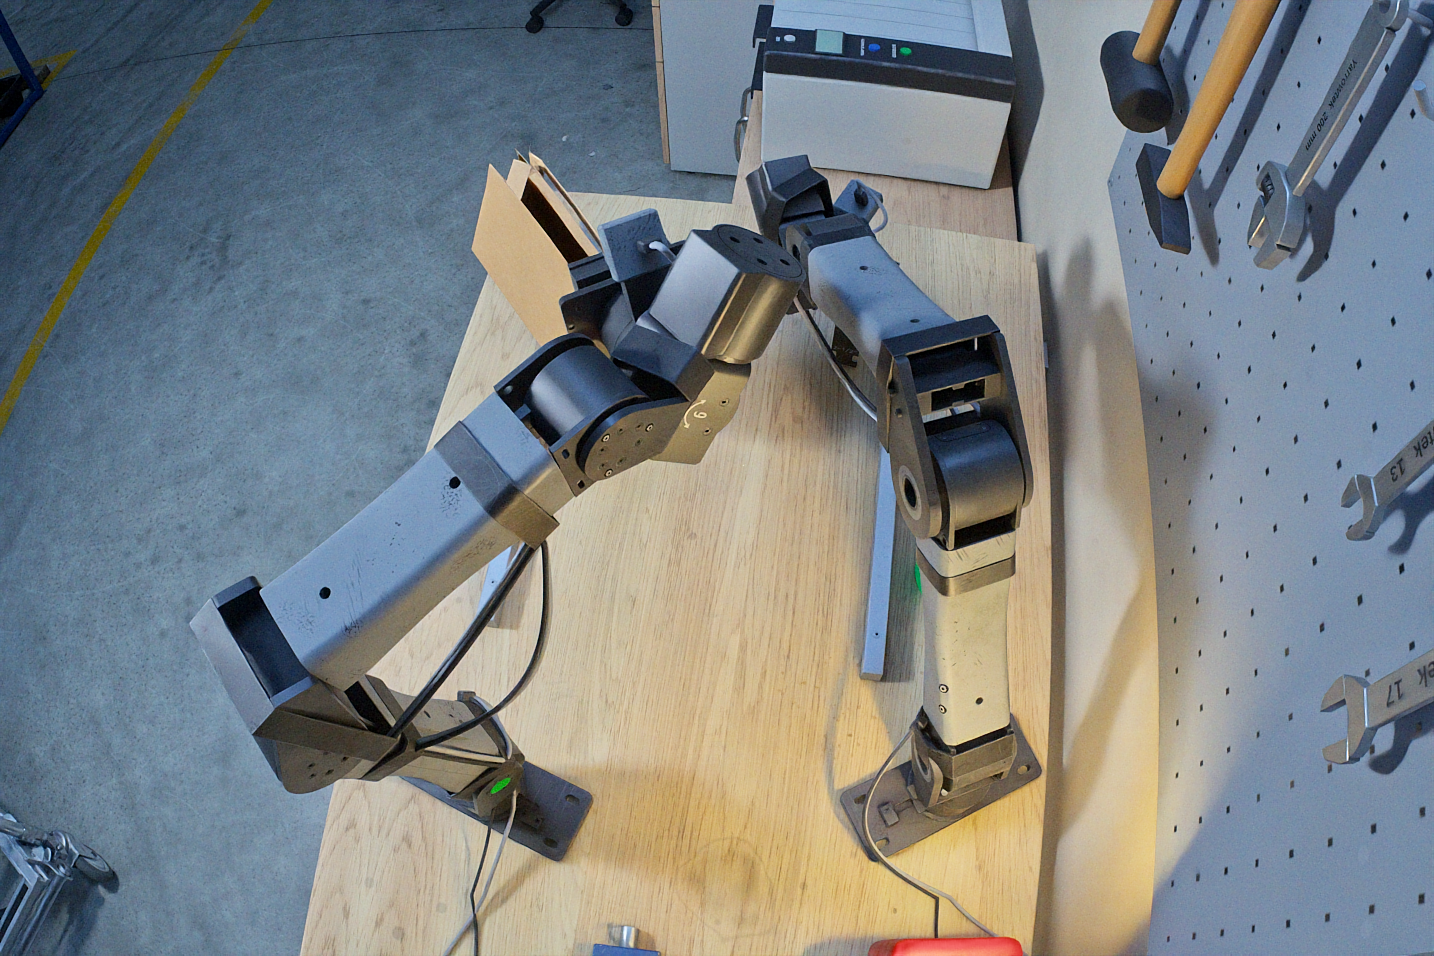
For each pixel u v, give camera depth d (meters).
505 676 0.901
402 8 2.960
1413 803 0.294
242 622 0.458
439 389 2.145
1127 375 0.821
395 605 0.450
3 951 1.251
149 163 2.636
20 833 1.344
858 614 0.928
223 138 2.659
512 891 0.802
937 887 0.800
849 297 0.662
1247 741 0.467
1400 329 0.349
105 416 2.141
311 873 1.623
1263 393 0.503
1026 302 1.112
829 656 0.909
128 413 2.142
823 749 0.865
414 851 0.818
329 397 2.143
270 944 1.548
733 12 1.938
